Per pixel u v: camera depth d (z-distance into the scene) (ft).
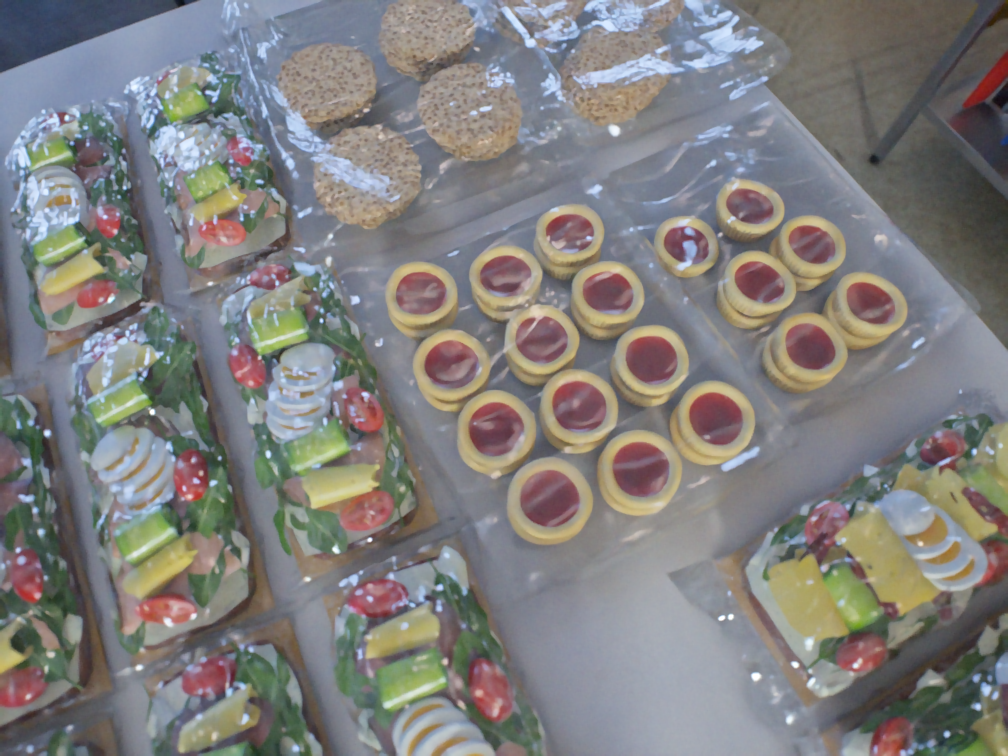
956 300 1.602
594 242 1.530
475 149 1.691
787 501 1.389
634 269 1.635
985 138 4.870
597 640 1.274
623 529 1.366
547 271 1.605
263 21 2.032
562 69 1.901
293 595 1.309
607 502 1.345
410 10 1.874
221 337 1.554
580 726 1.210
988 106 5.018
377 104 1.873
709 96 1.890
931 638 1.270
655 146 1.806
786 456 1.432
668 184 1.750
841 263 1.646
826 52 6.275
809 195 1.737
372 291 1.607
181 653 1.260
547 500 1.297
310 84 1.748
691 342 1.550
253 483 1.405
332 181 1.623
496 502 1.390
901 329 1.566
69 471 1.414
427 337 1.519
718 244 1.668
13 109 1.882
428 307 1.478
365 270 1.633
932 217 5.427
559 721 1.214
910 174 5.625
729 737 1.200
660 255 1.594
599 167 1.773
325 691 1.234
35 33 4.451
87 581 1.316
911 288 1.616
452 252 1.656
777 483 1.406
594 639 1.275
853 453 1.434
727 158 1.790
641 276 1.626
